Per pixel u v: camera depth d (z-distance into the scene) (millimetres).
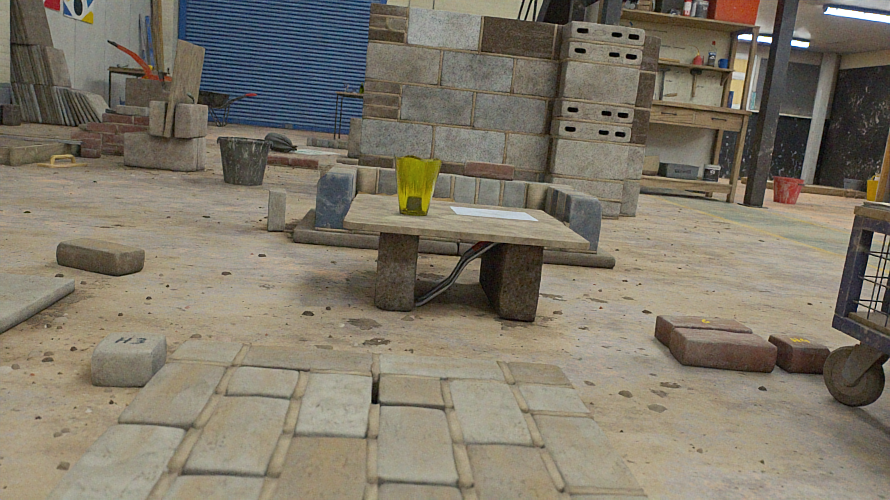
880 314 1393
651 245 3354
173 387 1003
